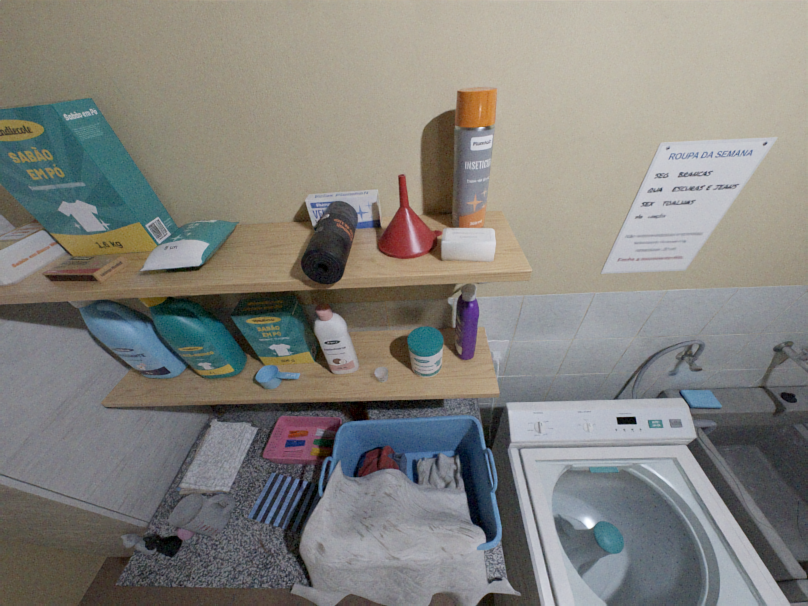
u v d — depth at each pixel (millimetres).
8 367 646
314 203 572
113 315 686
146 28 443
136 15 433
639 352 988
